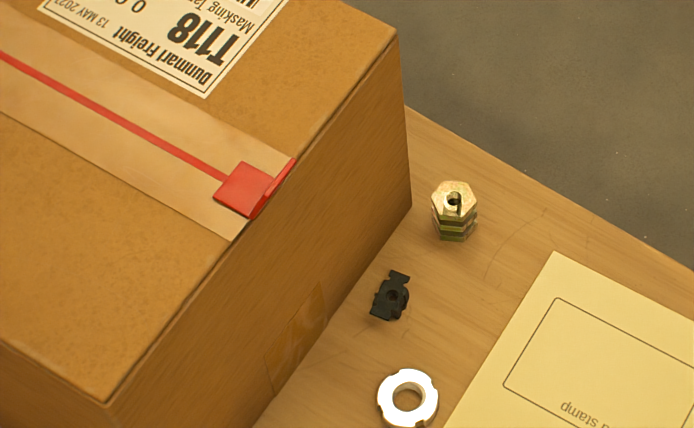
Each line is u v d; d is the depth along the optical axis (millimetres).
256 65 673
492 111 1904
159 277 614
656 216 1812
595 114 1897
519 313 767
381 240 786
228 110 660
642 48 1953
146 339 599
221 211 630
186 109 660
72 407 618
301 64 673
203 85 667
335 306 768
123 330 601
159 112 659
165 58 676
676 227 1802
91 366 593
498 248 791
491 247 792
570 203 806
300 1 693
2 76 673
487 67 1943
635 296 770
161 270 616
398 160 756
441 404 743
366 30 682
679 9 1987
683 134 1877
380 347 761
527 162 1860
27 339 600
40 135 655
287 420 741
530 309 768
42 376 607
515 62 1946
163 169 643
